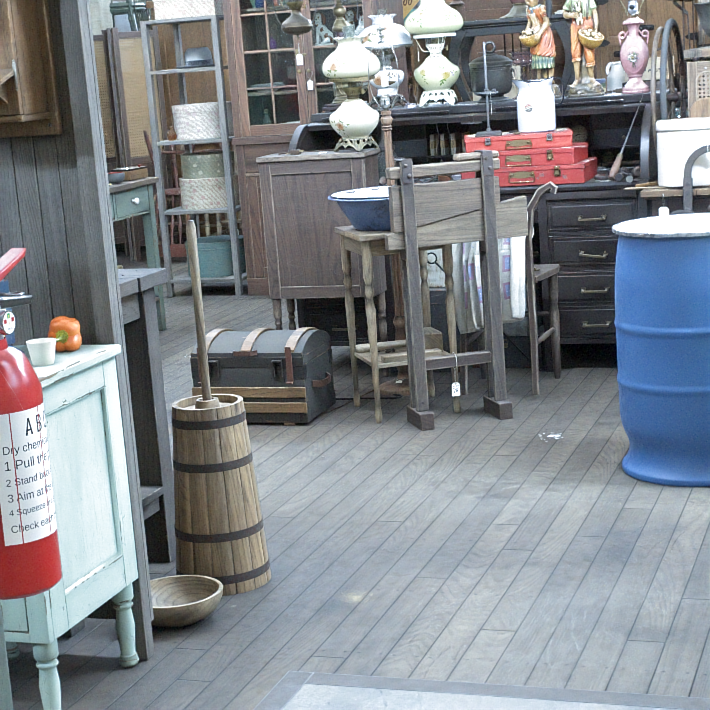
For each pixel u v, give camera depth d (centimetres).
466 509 455.9
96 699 339.1
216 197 902.6
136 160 1086.9
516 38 1015.7
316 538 439.4
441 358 556.8
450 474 494.2
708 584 380.4
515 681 331.6
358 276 626.0
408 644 356.5
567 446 517.1
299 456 530.4
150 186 789.8
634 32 643.8
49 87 338.8
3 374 184.9
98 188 338.1
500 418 559.5
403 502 467.7
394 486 485.5
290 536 443.0
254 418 579.3
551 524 436.0
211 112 893.8
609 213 612.3
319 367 584.5
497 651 348.6
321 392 586.4
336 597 390.7
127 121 1144.4
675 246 449.6
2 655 203.4
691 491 457.0
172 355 732.0
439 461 510.6
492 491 472.1
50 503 190.8
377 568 410.1
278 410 574.3
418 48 998.4
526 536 427.2
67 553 326.5
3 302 188.7
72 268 348.3
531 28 661.4
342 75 608.2
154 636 373.7
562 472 486.9
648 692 321.3
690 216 488.4
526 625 362.6
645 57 643.4
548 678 331.9
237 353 572.9
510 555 412.5
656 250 452.6
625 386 470.5
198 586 391.1
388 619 373.0
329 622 374.0
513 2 699.3
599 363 642.7
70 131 341.4
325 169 620.4
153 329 419.0
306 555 425.2
